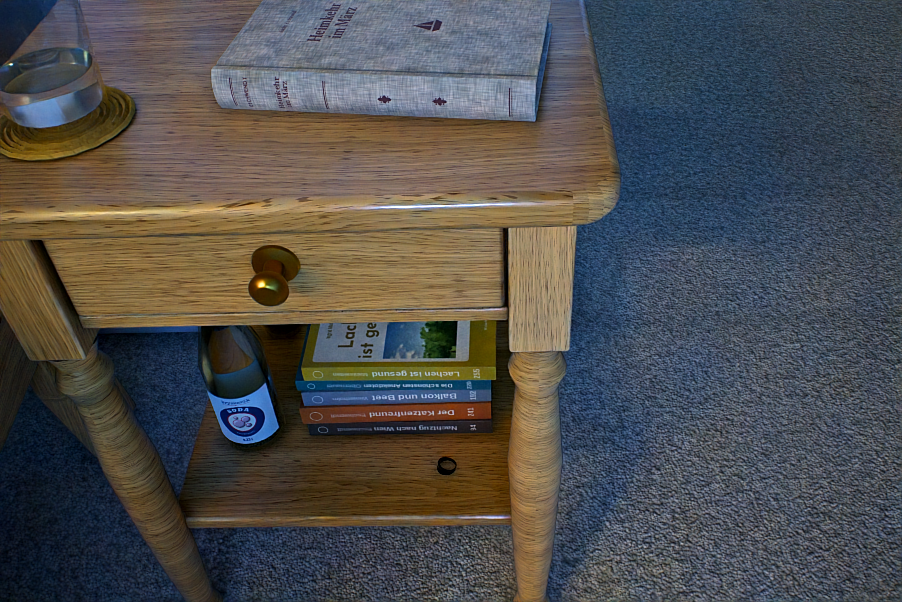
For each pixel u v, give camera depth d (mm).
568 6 641
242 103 548
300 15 588
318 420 837
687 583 895
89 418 655
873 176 1396
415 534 954
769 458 1004
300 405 828
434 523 784
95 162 517
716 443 1024
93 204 486
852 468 989
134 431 686
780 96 1590
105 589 924
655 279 1241
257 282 522
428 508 785
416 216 479
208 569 935
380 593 905
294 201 479
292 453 839
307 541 955
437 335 817
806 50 1712
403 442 842
